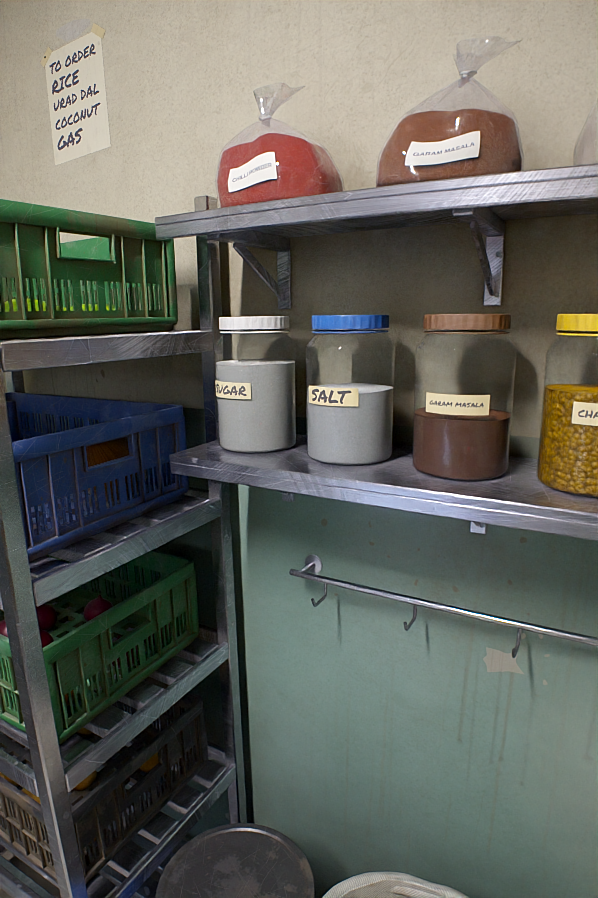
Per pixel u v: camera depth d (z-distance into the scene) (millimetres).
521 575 839
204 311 951
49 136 1128
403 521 917
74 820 852
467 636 904
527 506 598
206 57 912
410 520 911
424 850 1041
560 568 808
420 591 929
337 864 1165
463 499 632
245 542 1094
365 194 613
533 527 600
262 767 1212
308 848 1198
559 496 623
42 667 715
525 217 723
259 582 1099
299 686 1106
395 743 1020
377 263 847
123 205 1067
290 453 841
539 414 778
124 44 988
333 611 1025
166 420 948
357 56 792
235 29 875
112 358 768
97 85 1037
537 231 729
